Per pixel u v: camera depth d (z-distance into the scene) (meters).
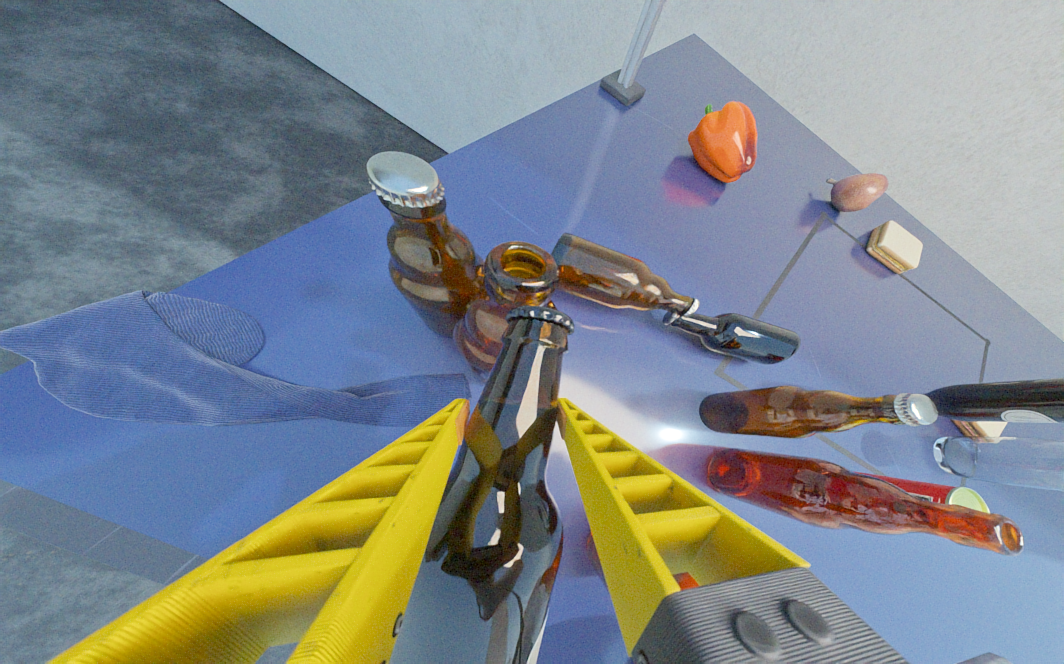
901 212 0.629
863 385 0.456
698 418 0.351
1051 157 0.548
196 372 0.220
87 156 0.917
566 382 0.312
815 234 0.514
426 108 1.131
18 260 0.816
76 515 0.192
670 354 0.361
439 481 0.067
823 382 0.431
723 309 0.406
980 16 0.463
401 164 0.119
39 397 0.198
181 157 0.992
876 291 0.529
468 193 0.331
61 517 0.190
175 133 1.004
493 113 1.015
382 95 1.178
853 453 0.414
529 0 0.705
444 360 0.281
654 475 0.059
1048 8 0.433
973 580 0.426
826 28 0.540
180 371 0.216
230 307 0.239
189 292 0.235
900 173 0.664
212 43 1.111
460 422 0.089
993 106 0.529
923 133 0.596
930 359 0.528
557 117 0.398
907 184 0.674
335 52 1.103
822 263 0.500
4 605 0.676
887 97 0.577
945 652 0.379
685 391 0.355
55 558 0.713
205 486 0.212
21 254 0.821
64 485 0.192
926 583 0.397
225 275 0.245
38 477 0.190
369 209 0.293
